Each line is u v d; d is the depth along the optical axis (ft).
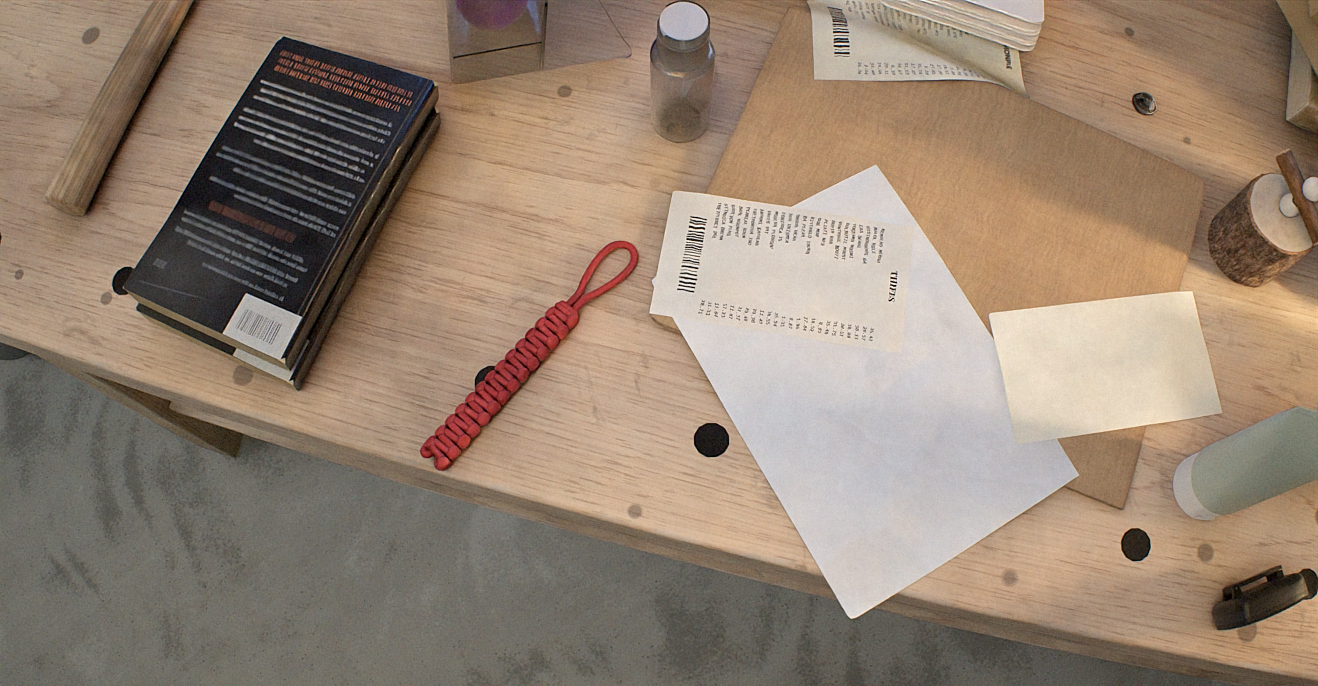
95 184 1.891
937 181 1.903
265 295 1.698
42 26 2.066
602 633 4.525
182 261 1.720
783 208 1.882
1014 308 1.826
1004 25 1.872
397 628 4.526
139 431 4.798
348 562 4.615
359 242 1.810
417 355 1.820
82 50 2.039
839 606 4.555
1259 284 1.842
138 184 1.931
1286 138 1.963
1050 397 1.778
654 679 4.463
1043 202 1.882
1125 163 1.886
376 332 1.833
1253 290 1.855
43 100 2.002
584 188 1.915
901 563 1.705
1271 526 1.714
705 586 4.587
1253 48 2.033
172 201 1.918
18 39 2.058
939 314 1.825
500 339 1.828
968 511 1.729
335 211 1.747
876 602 1.687
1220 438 1.766
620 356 1.818
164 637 4.494
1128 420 1.764
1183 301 1.833
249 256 1.723
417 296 1.853
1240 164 1.941
